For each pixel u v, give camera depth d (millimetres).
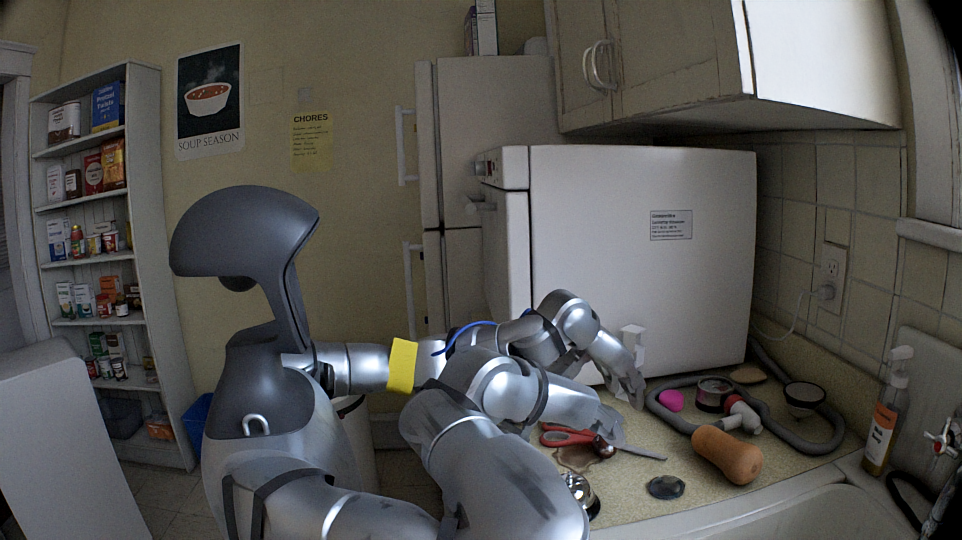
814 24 418
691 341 861
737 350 872
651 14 643
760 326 893
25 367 1033
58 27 1697
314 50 1940
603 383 869
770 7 414
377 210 2108
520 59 1299
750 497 496
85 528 1114
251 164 2032
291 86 1969
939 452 299
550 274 819
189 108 1952
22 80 1484
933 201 402
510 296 827
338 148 2042
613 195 796
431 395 357
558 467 647
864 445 527
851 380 593
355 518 257
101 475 1211
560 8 1152
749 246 827
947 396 357
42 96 1553
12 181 1554
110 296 2002
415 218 2123
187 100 1942
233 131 1992
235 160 2023
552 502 245
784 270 826
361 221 2114
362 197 2092
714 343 865
